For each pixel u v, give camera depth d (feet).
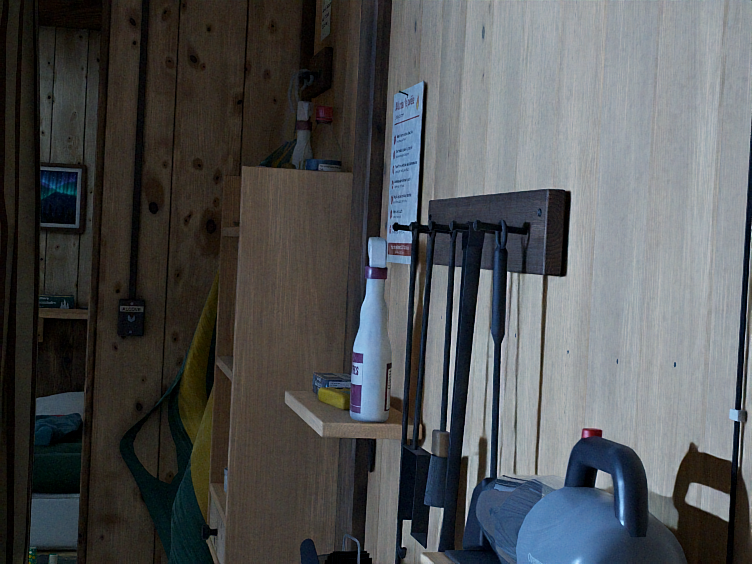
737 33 3.564
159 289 10.876
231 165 10.954
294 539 8.487
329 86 10.024
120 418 10.851
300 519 8.490
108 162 10.772
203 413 10.659
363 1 8.338
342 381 7.581
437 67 6.811
